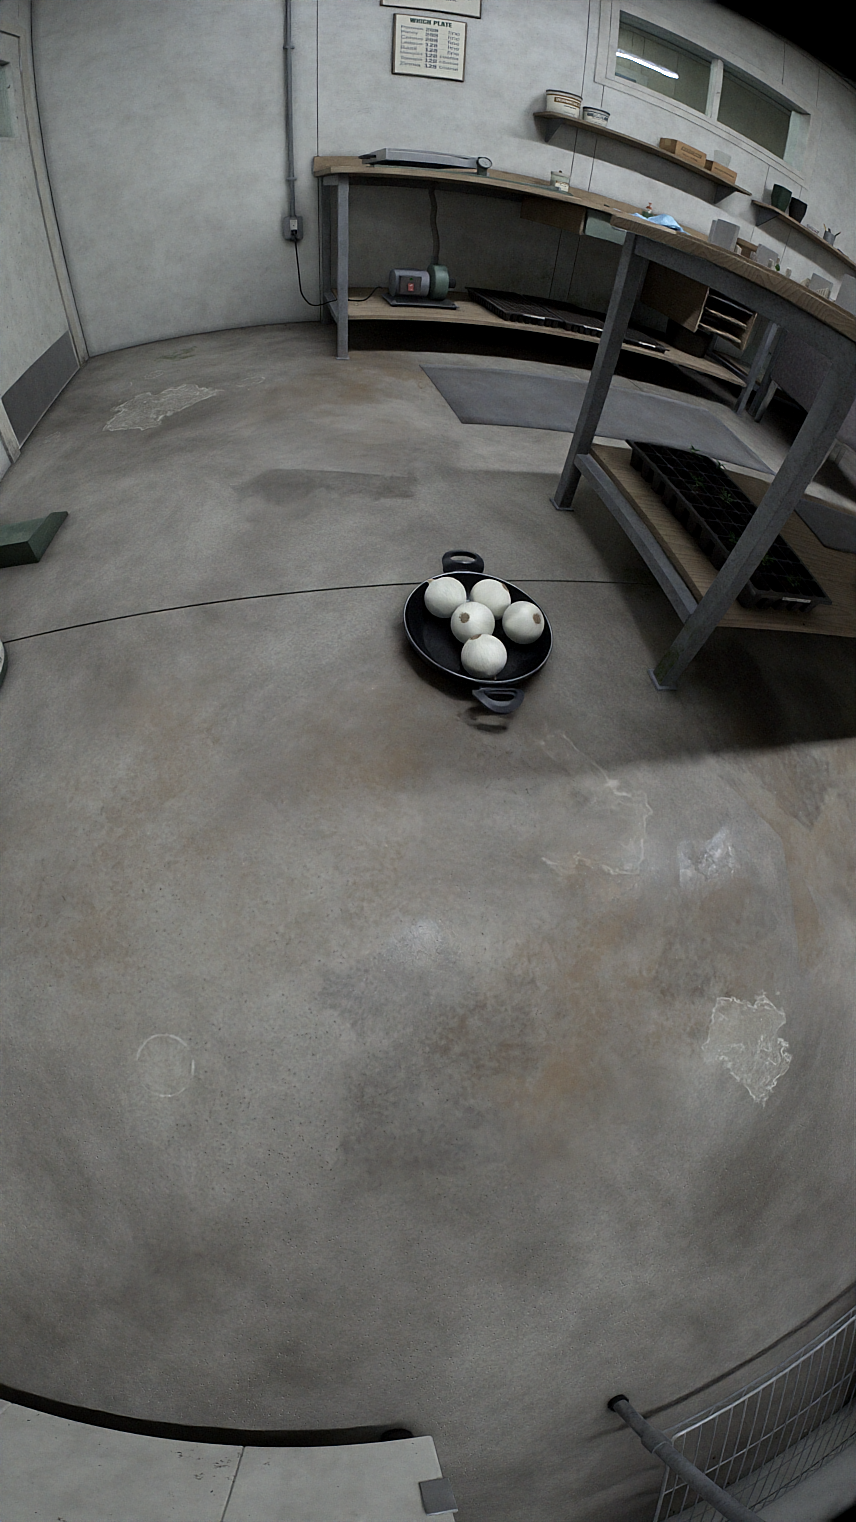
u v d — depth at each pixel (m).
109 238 1.368
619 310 0.704
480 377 1.640
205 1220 0.565
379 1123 0.636
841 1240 0.446
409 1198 0.587
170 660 0.973
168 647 0.988
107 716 0.917
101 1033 0.679
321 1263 0.542
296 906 0.772
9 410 1.315
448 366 1.685
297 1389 0.434
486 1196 0.585
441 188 1.312
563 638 1.009
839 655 1.053
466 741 0.897
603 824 0.831
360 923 0.762
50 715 0.920
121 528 1.173
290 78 0.717
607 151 0.982
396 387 1.561
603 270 1.678
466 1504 0.278
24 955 0.724
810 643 1.061
